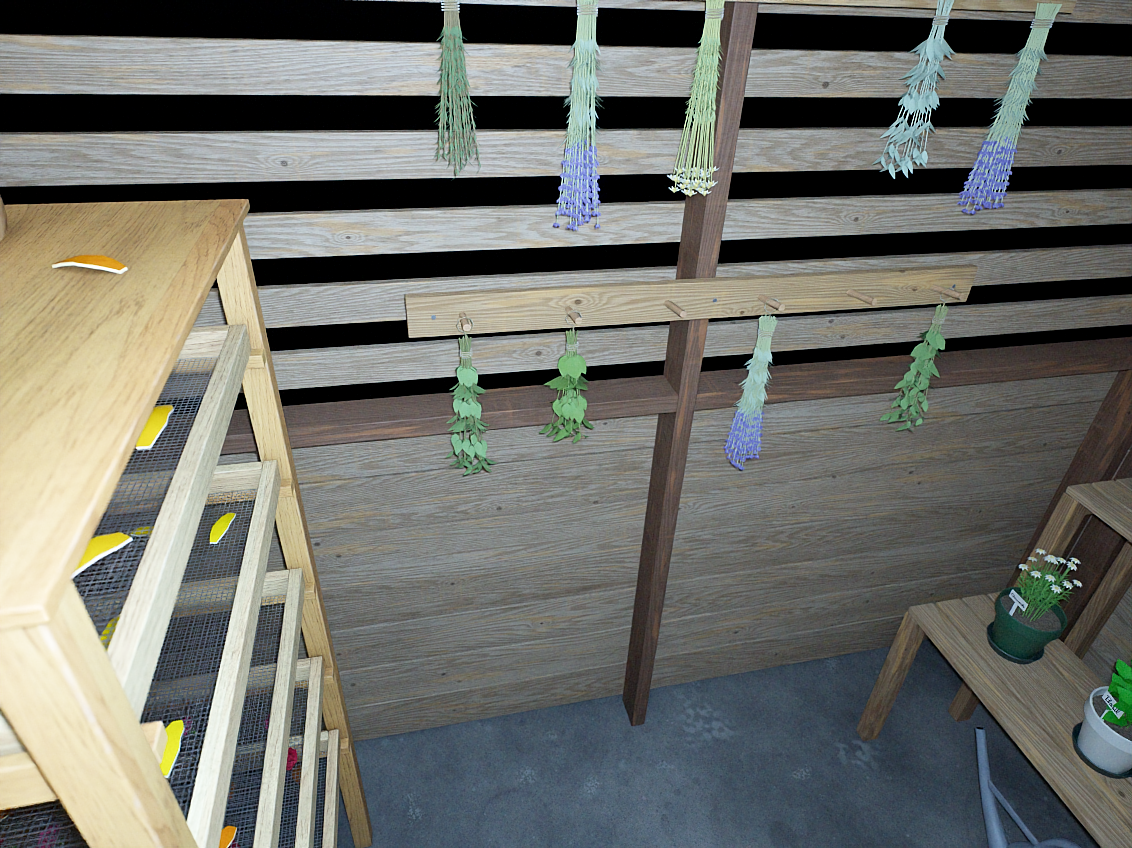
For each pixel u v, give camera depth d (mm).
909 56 1188
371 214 1130
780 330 1431
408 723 1836
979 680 1503
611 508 1589
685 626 1877
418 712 1821
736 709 1973
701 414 1502
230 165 1048
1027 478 1864
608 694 1963
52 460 420
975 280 1473
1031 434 1773
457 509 1492
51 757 394
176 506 608
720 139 1101
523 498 1516
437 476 1435
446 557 1558
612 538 1641
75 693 373
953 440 1721
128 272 666
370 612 1595
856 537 1837
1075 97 1298
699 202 1178
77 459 422
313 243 1134
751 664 2039
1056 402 1730
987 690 1482
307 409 1264
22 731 379
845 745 1892
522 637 1755
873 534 1846
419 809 1709
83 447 432
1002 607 1519
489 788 1759
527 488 1504
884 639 2125
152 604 519
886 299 1314
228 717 680
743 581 1830
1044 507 1949
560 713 1942
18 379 496
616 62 1091
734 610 1889
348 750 1394
